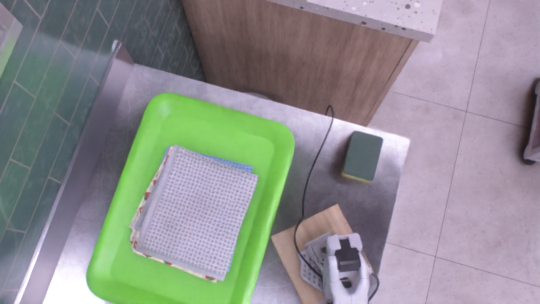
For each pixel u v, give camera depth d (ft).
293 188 3.356
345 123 3.462
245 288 2.995
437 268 6.125
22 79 2.350
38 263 2.968
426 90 6.663
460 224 6.250
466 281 6.089
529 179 6.383
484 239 6.207
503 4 6.959
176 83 3.530
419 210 6.290
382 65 4.288
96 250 3.044
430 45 6.814
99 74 3.122
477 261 6.144
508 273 6.111
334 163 3.396
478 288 6.070
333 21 3.838
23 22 2.238
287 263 3.197
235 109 3.485
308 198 3.340
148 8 3.595
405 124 6.553
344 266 2.432
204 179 3.082
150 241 3.000
